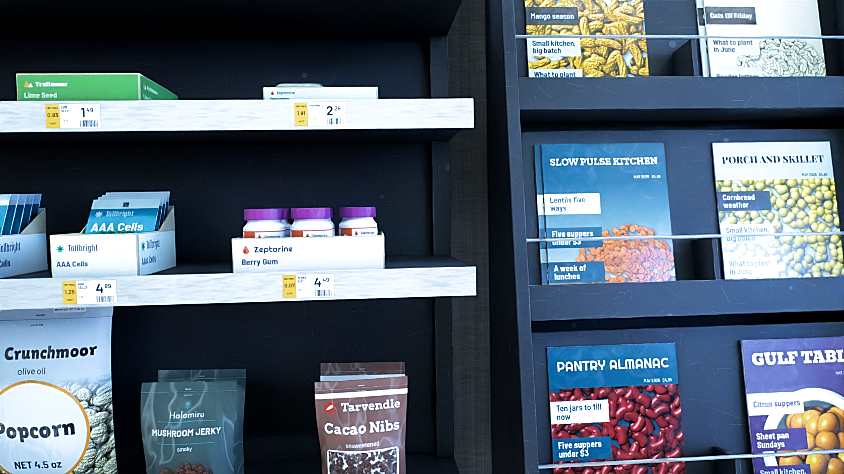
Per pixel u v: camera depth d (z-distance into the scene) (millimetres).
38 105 710
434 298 998
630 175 954
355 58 993
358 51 992
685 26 1010
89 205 971
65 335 856
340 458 830
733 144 977
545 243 935
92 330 865
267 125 731
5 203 789
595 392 905
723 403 921
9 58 952
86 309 876
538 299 867
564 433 894
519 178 870
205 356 996
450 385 1006
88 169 968
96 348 865
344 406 840
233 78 979
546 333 914
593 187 947
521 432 835
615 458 894
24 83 722
